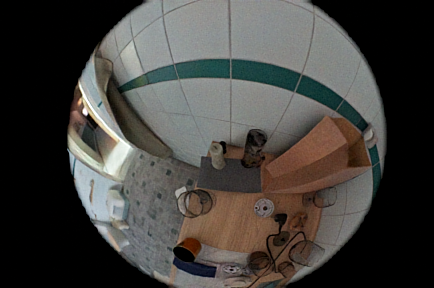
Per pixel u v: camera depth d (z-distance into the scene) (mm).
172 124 443
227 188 331
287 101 193
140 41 94
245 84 194
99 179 450
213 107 281
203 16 73
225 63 162
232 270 111
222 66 169
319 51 68
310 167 139
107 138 1652
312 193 283
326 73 93
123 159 1287
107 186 598
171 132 532
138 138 561
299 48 87
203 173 369
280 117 240
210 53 147
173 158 1347
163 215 858
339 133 77
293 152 193
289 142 316
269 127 286
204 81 211
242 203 303
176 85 235
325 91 124
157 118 434
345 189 140
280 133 293
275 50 111
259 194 318
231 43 123
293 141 304
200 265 122
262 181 346
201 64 172
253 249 186
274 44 102
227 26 92
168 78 215
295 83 149
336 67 66
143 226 661
